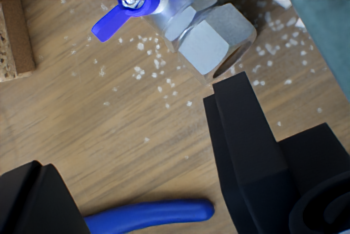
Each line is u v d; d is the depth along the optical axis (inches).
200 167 13.85
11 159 15.65
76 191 15.11
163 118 14.00
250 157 2.97
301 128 12.92
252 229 2.86
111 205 14.81
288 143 3.76
